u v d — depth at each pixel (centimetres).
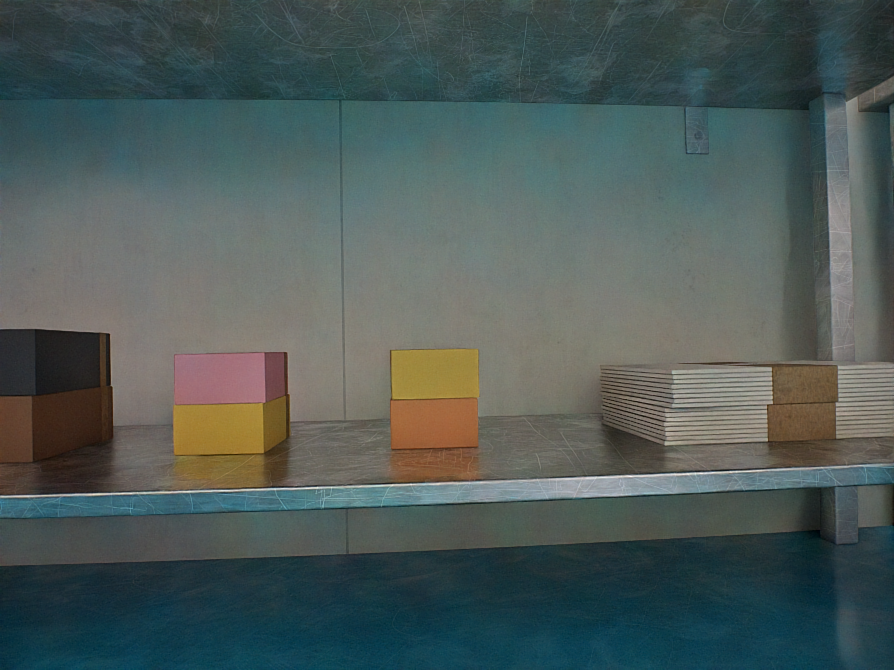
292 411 97.0
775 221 104.2
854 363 70.8
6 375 59.9
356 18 73.3
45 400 62.3
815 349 104.4
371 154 98.6
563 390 100.7
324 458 60.2
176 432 63.1
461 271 99.6
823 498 98.8
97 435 72.8
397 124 99.0
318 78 89.5
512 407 99.9
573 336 100.9
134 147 95.5
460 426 65.3
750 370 64.4
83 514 46.5
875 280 105.6
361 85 92.2
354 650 65.7
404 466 55.3
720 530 102.6
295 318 97.3
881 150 106.0
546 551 96.8
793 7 71.9
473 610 75.4
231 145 96.8
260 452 63.5
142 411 95.1
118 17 71.4
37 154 94.3
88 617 74.4
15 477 52.6
